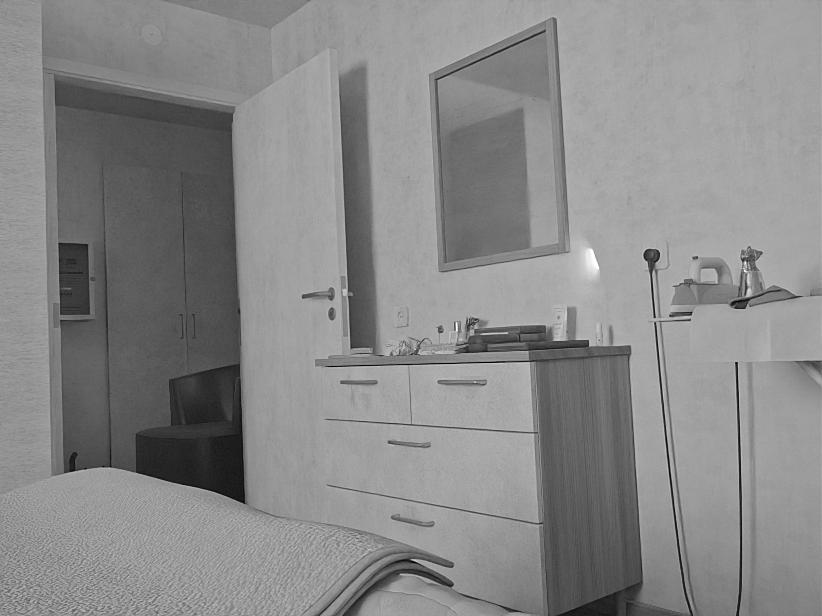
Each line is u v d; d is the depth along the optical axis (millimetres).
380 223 3174
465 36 2786
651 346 2204
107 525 871
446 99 2847
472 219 2744
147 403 5038
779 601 1927
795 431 1896
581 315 2393
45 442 2518
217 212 5455
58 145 4818
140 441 4272
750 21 1981
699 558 2092
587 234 2375
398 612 545
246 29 3770
